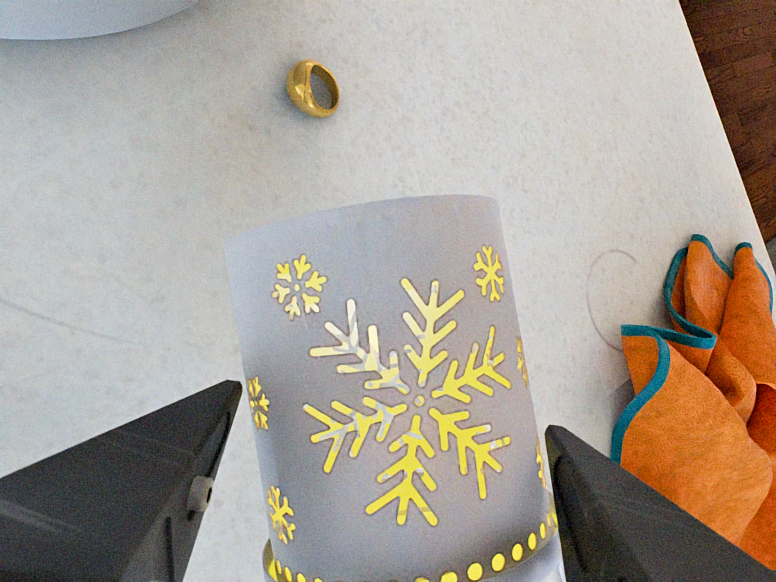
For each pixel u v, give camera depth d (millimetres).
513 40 294
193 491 93
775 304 395
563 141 303
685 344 293
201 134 201
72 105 181
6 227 167
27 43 177
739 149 1914
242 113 210
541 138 294
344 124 233
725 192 382
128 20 178
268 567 137
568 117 308
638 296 317
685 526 94
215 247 198
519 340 127
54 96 178
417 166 249
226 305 196
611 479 107
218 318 194
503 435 113
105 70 187
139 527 74
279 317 112
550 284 282
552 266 284
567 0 323
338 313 107
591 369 288
